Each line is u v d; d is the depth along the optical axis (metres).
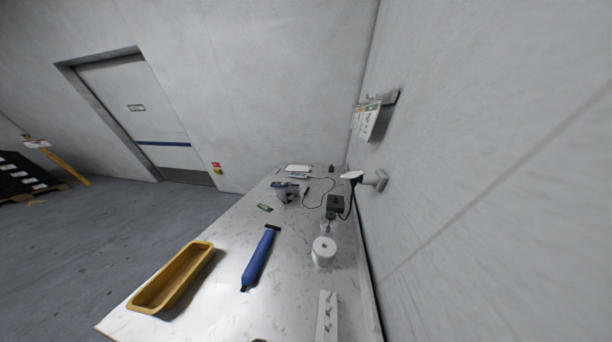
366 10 0.734
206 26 0.942
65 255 1.193
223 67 1.073
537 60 0.102
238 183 1.937
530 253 0.093
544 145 0.093
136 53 1.291
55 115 2.005
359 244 0.408
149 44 1.101
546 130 0.093
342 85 0.959
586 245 0.074
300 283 0.356
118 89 1.595
